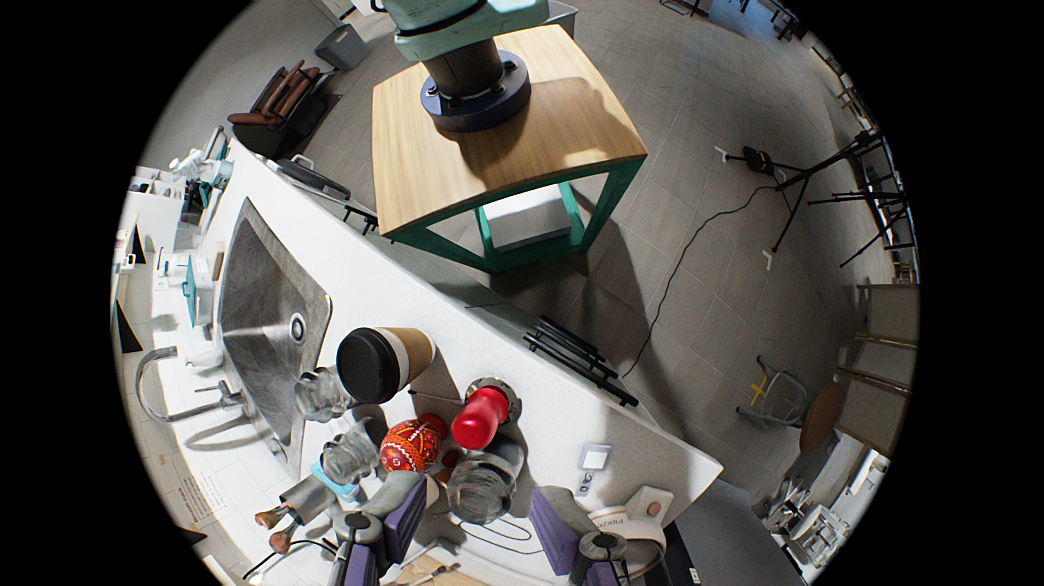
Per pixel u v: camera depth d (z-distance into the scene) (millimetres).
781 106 789
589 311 1130
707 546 453
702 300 1043
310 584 147
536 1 128
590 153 306
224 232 389
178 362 240
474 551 290
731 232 998
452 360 279
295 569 156
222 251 375
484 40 189
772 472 934
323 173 1353
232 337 433
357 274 295
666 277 1070
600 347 1127
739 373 1011
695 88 958
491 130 325
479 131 327
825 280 847
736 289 1007
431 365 283
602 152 303
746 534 530
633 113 1048
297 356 532
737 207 981
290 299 530
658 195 1058
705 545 460
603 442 257
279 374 500
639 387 1103
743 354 1006
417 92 342
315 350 309
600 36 1027
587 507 261
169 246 326
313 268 310
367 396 179
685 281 1055
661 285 1075
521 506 274
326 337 309
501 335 284
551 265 1148
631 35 987
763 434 969
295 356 534
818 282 867
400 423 233
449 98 283
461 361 277
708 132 977
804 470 843
